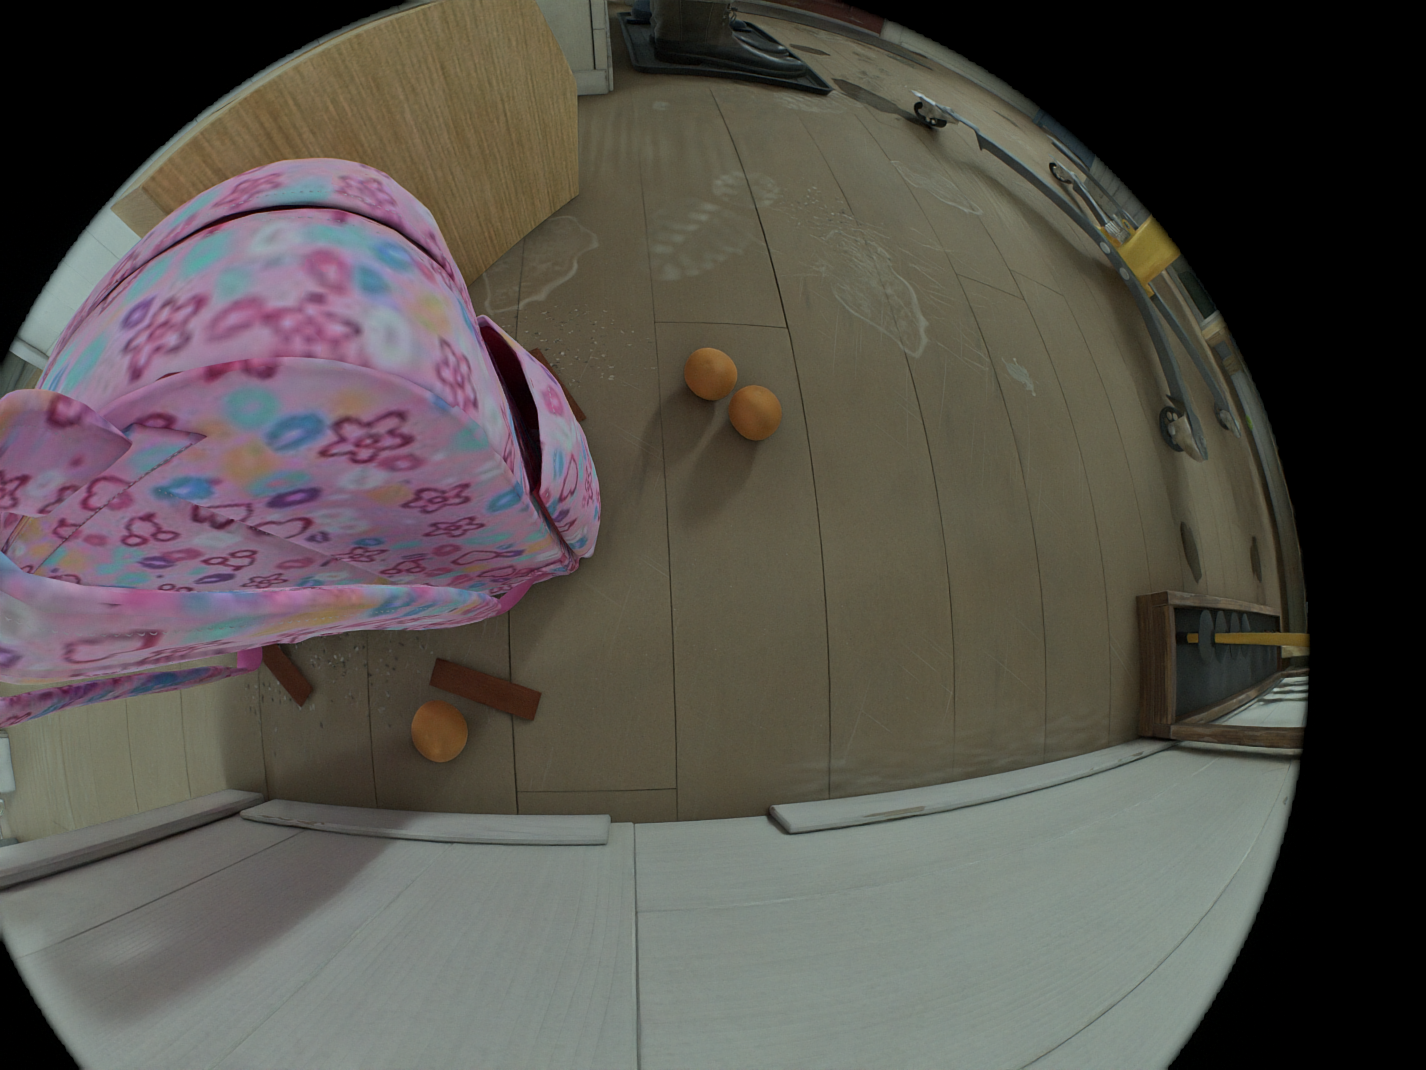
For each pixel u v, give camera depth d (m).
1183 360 0.505
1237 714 0.410
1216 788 0.222
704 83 0.530
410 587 0.184
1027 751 0.489
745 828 0.454
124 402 0.080
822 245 0.511
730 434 0.504
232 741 0.500
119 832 0.271
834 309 0.508
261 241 0.097
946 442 0.501
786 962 0.219
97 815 0.499
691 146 0.520
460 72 0.208
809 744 0.494
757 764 0.494
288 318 0.103
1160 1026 0.052
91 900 0.167
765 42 0.467
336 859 0.358
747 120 0.523
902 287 0.509
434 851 0.400
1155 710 0.448
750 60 0.476
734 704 0.496
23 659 0.051
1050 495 0.498
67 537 0.114
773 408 0.456
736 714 0.495
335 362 0.116
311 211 0.109
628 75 0.532
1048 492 0.498
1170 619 0.416
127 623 0.069
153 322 0.081
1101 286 0.511
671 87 0.529
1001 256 0.511
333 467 0.163
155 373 0.083
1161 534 0.494
